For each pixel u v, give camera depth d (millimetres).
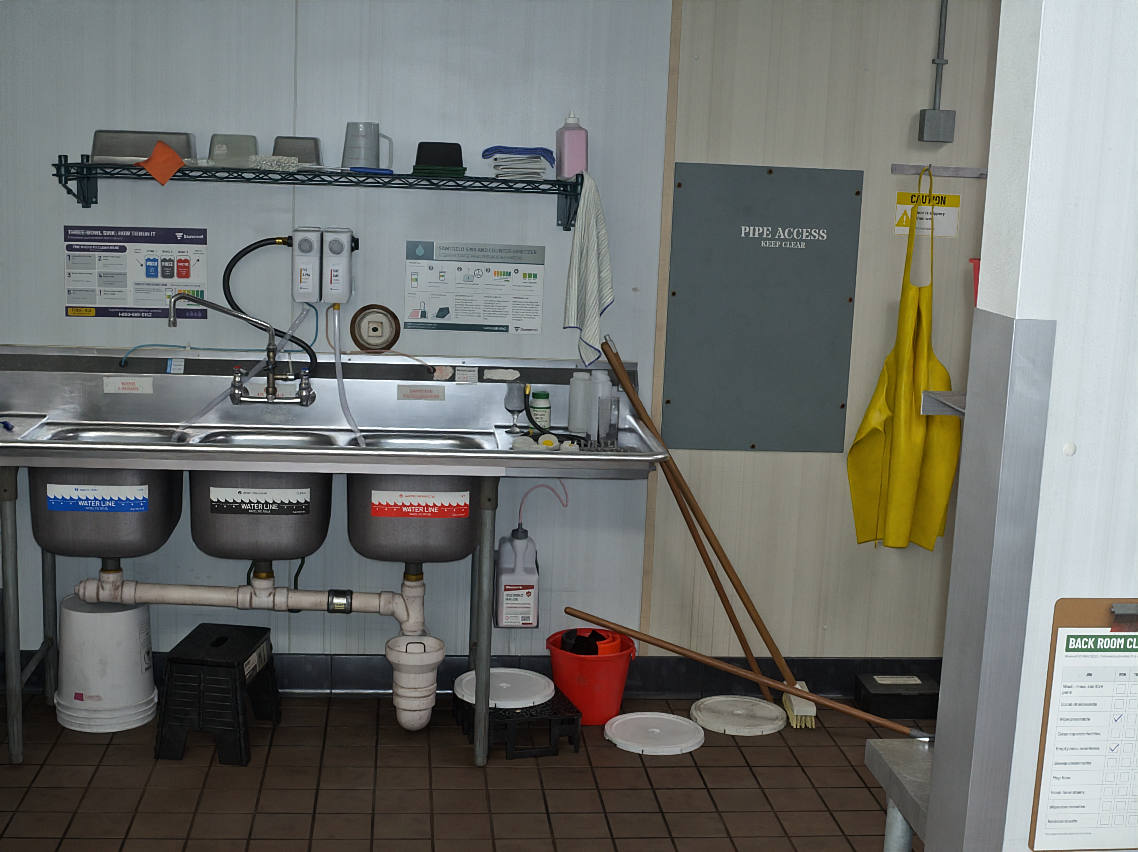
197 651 4372
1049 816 1800
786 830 4065
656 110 4701
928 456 4906
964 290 4904
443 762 4428
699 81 4698
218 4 4513
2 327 4619
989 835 1803
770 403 4899
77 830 3876
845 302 4864
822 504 4985
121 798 4081
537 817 4085
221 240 4639
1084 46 1646
